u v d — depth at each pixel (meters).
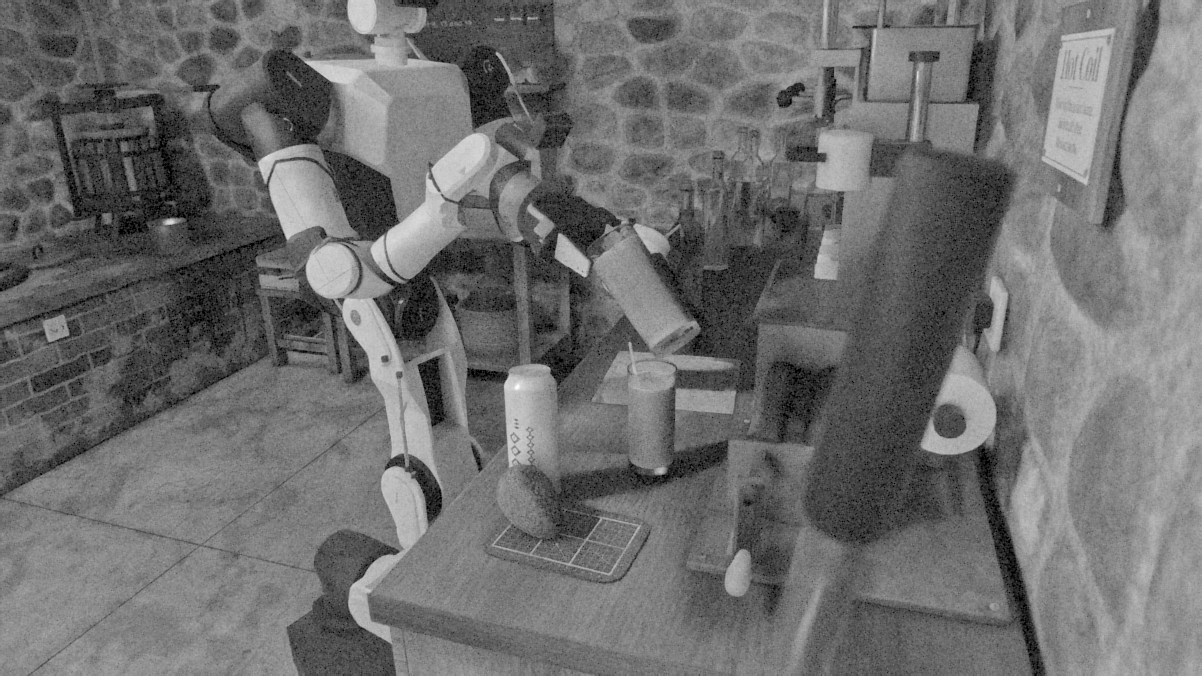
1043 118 0.977
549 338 3.535
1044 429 0.803
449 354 1.463
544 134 0.934
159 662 1.907
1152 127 0.570
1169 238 0.561
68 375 2.837
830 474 0.255
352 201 1.252
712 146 3.172
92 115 3.772
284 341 3.645
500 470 1.088
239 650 1.945
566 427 1.207
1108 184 0.648
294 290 3.517
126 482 2.718
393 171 1.220
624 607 0.818
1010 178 0.214
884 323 0.232
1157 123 0.562
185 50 3.814
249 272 3.664
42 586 2.184
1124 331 0.633
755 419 0.957
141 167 3.374
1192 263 0.518
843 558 0.266
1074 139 0.727
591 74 3.213
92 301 2.902
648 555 0.901
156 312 3.184
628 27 3.112
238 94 1.085
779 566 0.859
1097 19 0.687
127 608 2.095
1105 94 0.645
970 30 1.297
